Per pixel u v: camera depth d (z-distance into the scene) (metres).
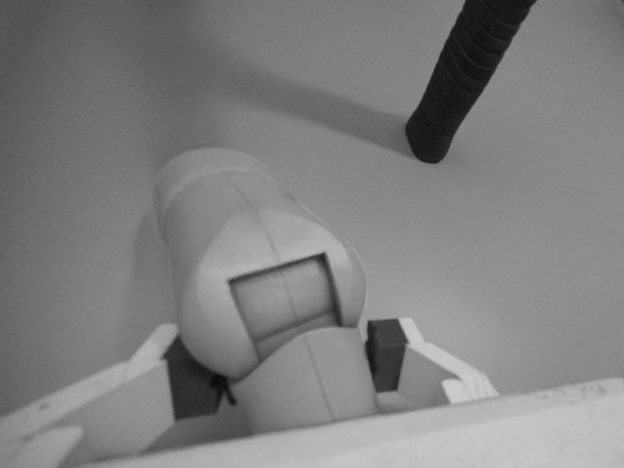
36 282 0.110
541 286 0.221
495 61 0.154
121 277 0.121
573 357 0.209
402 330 0.092
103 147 0.135
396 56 0.247
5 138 0.121
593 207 0.291
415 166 0.211
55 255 0.115
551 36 0.403
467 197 0.222
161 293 0.124
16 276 0.108
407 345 0.084
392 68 0.239
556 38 0.408
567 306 0.225
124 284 0.120
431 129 0.194
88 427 0.051
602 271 0.260
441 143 0.204
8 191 0.116
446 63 0.166
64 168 0.126
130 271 0.123
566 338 0.213
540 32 0.392
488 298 0.196
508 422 0.053
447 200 0.212
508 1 0.130
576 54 0.417
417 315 0.170
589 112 0.366
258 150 0.166
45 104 0.131
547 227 0.250
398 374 0.088
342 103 0.204
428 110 0.189
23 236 0.113
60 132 0.130
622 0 1.194
